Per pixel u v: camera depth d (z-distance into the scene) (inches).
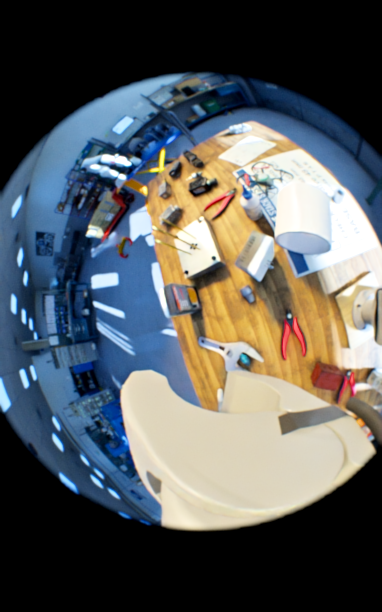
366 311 5.91
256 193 12.13
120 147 48.92
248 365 13.00
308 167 7.84
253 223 12.90
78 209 91.77
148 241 73.12
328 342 9.48
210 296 16.04
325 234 6.02
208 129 46.63
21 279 74.55
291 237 10.55
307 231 6.44
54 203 65.86
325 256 9.32
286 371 11.72
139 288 78.19
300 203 6.35
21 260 65.23
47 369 108.90
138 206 81.21
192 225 14.82
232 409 3.32
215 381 16.15
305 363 10.69
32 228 63.24
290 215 7.16
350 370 7.40
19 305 69.18
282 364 11.99
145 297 75.22
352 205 6.14
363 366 6.58
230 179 13.56
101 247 120.98
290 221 7.23
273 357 12.52
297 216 6.72
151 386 2.20
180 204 17.90
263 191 11.67
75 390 137.81
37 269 129.86
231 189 13.69
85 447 80.72
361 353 7.02
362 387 6.02
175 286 13.62
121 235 93.03
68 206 86.16
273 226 11.78
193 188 14.76
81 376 164.45
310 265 10.27
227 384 4.29
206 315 16.42
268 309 12.78
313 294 10.37
